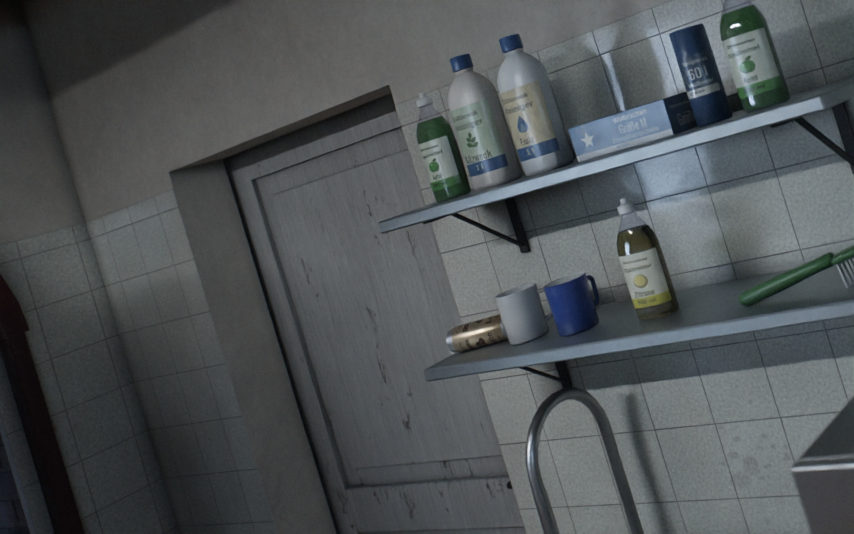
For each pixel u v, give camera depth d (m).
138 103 2.723
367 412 2.707
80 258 2.908
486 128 1.808
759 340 1.817
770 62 1.501
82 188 2.931
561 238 2.022
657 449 1.973
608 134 1.670
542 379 2.103
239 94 2.493
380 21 2.202
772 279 1.557
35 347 2.753
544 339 1.823
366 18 2.223
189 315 2.738
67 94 2.901
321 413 2.796
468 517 2.548
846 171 1.683
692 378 1.905
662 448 1.966
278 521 2.685
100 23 2.762
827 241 1.719
